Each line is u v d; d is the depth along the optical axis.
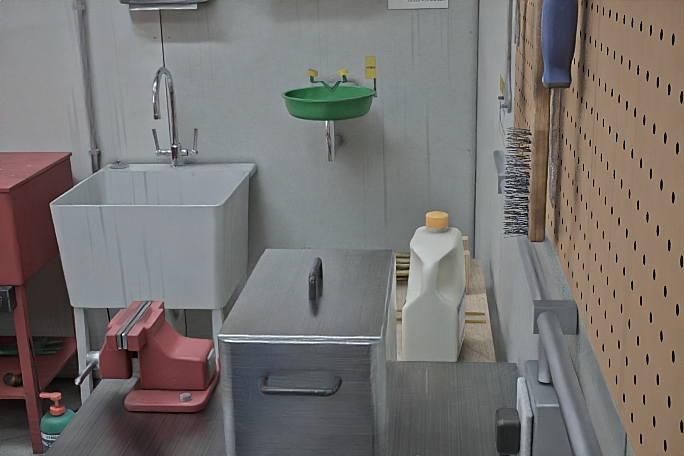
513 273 1.675
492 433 1.344
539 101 0.862
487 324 1.978
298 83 3.153
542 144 0.870
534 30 0.854
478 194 3.010
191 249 2.776
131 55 3.177
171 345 1.477
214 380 1.502
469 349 1.859
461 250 1.793
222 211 2.747
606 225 0.644
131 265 2.814
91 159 3.305
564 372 0.793
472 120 3.136
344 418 1.088
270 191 3.279
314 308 1.147
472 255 3.281
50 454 1.318
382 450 1.104
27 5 3.158
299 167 3.242
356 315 1.122
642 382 0.532
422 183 3.218
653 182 0.507
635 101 0.553
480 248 2.867
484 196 2.651
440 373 1.535
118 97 3.227
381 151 3.197
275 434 1.103
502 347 1.935
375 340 1.059
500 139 2.019
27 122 3.285
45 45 3.195
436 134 3.162
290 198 3.280
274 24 3.100
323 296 1.185
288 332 1.077
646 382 0.522
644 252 0.528
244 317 1.124
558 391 0.774
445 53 3.076
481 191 2.820
